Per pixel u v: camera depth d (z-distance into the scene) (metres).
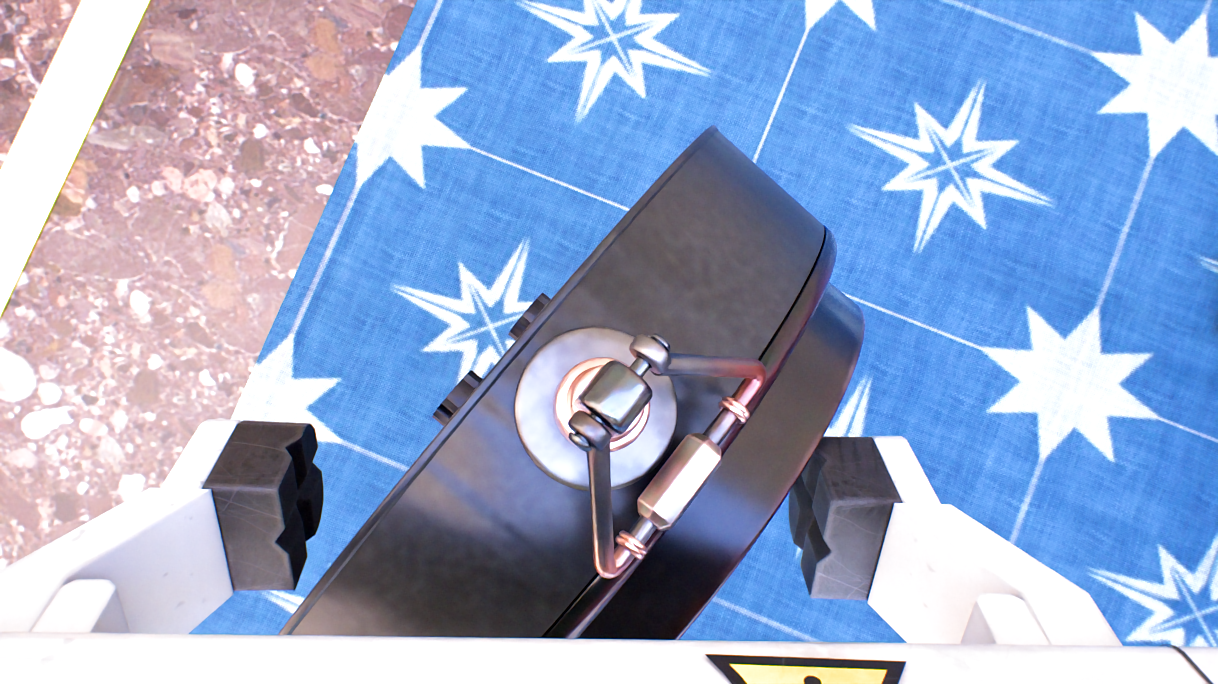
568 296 0.113
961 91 0.295
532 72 0.300
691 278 0.119
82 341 0.297
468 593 0.111
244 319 0.296
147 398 0.294
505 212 0.296
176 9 0.308
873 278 0.289
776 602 0.280
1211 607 0.276
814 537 0.127
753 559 0.282
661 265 0.118
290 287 0.295
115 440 0.293
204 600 0.118
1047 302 0.287
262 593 0.285
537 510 0.109
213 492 0.114
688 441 0.108
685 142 0.296
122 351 0.296
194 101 0.304
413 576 0.111
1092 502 0.280
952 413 0.284
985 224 0.290
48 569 0.099
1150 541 0.278
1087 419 0.283
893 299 0.289
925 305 0.288
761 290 0.124
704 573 0.117
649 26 0.300
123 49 0.307
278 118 0.303
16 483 0.293
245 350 0.295
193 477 0.115
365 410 0.290
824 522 0.121
